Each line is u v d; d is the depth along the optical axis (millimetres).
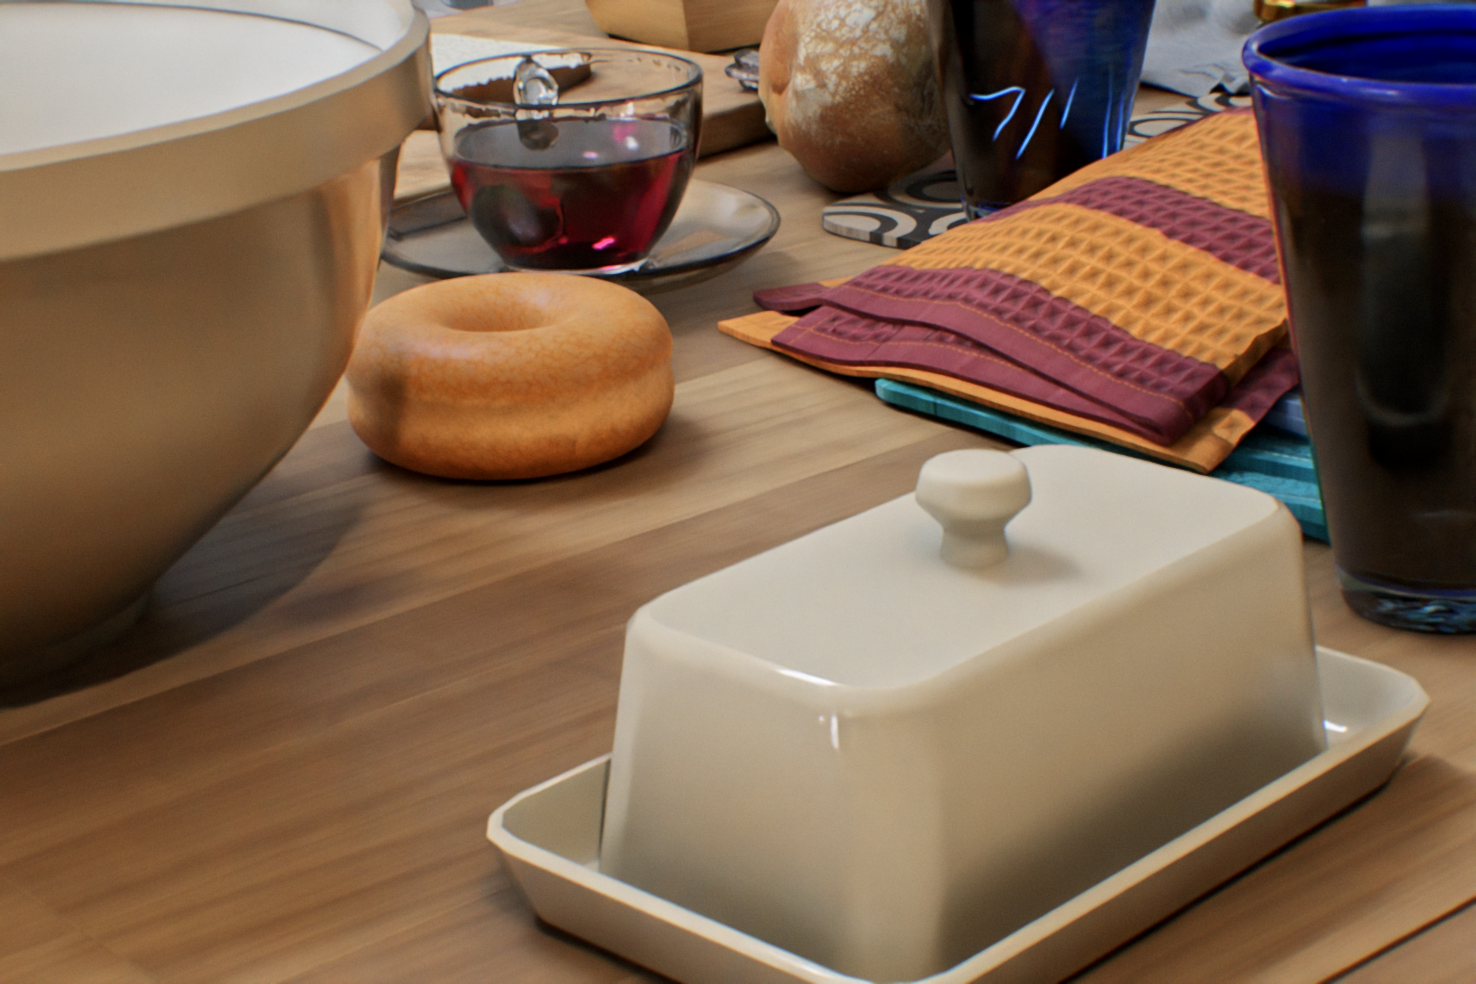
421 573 762
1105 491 622
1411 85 638
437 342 815
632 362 822
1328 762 595
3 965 573
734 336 949
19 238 589
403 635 724
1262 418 806
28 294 601
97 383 622
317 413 712
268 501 817
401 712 680
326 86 642
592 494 814
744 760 545
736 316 971
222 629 731
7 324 602
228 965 571
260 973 567
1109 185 900
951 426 860
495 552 775
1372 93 642
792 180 1141
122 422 631
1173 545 591
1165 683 579
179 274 623
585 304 847
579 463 821
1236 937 569
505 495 816
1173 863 560
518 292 865
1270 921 575
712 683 548
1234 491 620
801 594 573
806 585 577
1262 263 828
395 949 575
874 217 1068
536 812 591
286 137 629
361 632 726
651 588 748
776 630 556
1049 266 866
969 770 538
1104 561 584
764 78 1125
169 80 817
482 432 809
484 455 811
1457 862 595
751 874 549
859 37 1075
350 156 650
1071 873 563
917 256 933
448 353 811
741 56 1205
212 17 813
